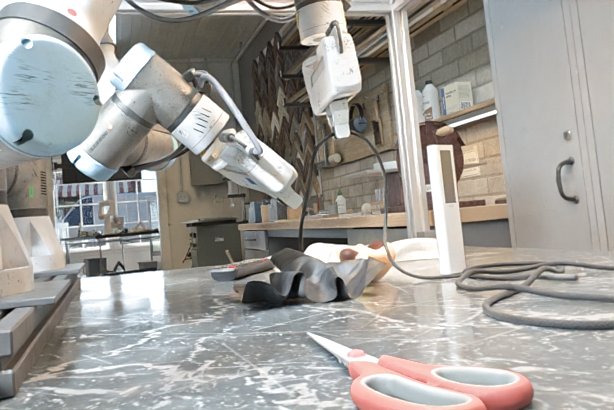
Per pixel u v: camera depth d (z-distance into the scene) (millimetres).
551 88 1408
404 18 1462
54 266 868
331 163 3892
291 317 549
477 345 382
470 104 2402
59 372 404
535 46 1451
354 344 414
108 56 828
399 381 283
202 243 5325
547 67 1416
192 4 755
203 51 6341
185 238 6379
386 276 825
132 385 354
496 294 543
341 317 527
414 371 294
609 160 1258
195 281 989
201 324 552
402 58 1451
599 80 1270
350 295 642
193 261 5595
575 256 881
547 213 1448
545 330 408
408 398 275
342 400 292
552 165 1421
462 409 233
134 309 698
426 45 2785
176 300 751
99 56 481
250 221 3985
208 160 762
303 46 4087
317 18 767
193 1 754
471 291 614
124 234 7748
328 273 644
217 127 699
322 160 4195
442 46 2655
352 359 340
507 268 799
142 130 698
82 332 563
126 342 493
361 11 1442
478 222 1656
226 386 335
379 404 254
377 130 3240
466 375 291
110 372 392
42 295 480
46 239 870
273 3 1394
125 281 1107
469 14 2446
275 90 5169
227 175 825
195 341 473
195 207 6435
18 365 366
